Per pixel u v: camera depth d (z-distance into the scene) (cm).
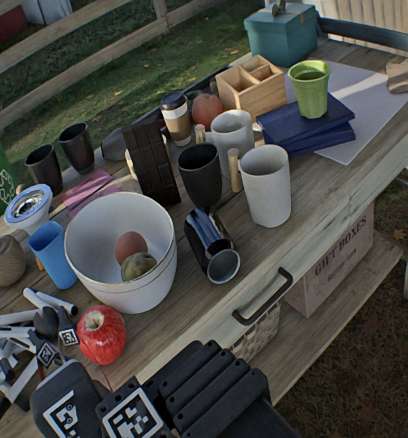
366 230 131.1
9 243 78.9
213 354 25.7
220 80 101.0
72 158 100.5
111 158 105.3
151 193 83.4
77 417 29.7
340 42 124.0
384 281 150.9
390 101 92.1
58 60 514.3
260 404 22.5
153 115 111.2
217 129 86.1
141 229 78.2
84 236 76.9
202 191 75.8
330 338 118.6
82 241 76.3
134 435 22.3
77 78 402.8
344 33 123.1
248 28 121.6
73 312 69.6
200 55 373.2
